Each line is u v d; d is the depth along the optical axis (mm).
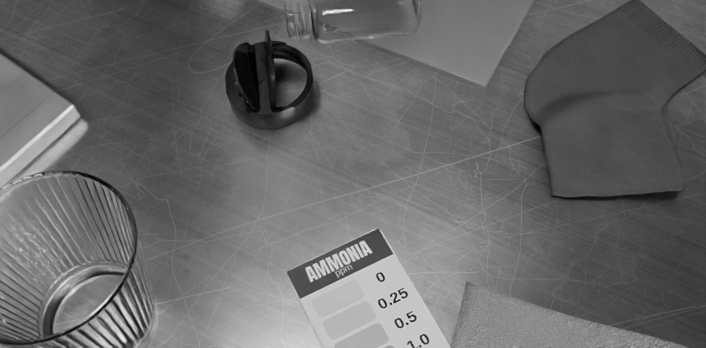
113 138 493
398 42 517
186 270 444
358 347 413
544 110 481
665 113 480
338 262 440
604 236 442
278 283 437
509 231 447
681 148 469
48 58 530
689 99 487
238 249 449
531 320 416
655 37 510
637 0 525
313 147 483
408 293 427
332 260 441
